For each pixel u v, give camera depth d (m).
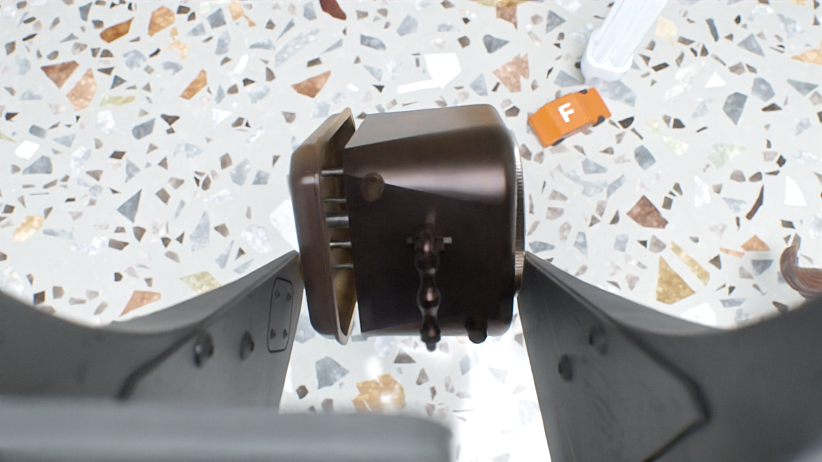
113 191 0.421
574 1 0.446
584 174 0.409
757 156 0.407
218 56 0.447
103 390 0.061
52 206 0.420
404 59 0.439
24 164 0.430
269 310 0.122
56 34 0.458
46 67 0.451
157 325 0.081
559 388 0.117
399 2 0.452
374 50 0.442
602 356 0.092
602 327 0.091
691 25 0.436
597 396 0.095
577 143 0.416
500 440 0.366
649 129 0.416
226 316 0.096
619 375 0.085
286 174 0.419
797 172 0.403
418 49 0.441
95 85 0.445
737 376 0.057
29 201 0.422
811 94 0.418
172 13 0.459
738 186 0.402
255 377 0.114
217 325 0.092
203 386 0.087
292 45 0.446
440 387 0.376
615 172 0.409
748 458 0.055
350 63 0.440
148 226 0.413
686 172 0.407
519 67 0.433
